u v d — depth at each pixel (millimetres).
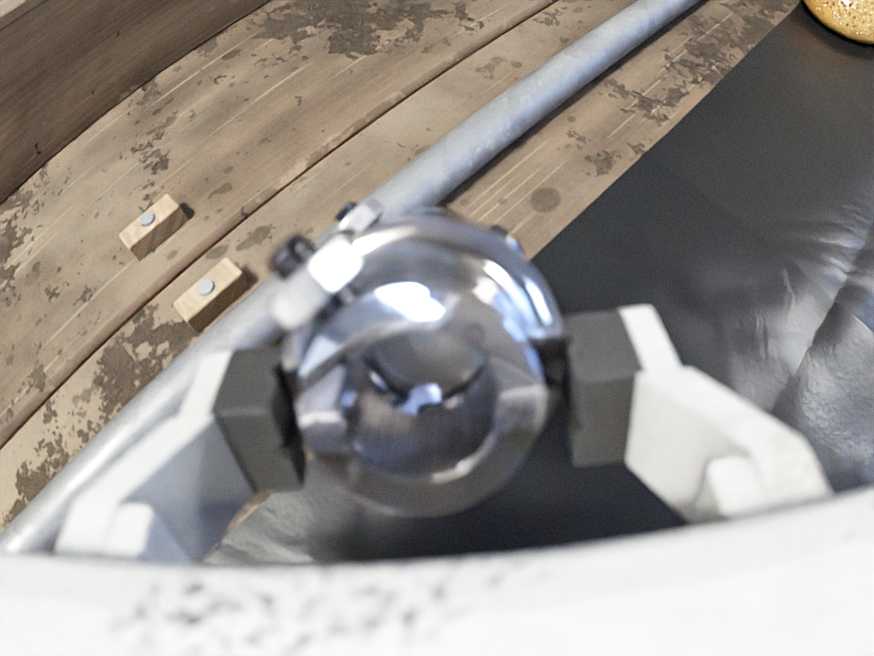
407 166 248
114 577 51
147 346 237
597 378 80
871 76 303
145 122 295
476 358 107
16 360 236
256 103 295
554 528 202
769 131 279
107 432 200
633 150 273
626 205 258
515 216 258
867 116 286
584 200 261
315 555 200
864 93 296
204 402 84
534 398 70
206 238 259
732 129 279
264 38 320
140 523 66
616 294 240
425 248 84
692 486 76
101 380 230
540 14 321
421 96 291
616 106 286
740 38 315
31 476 212
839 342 226
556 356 89
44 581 50
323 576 51
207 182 273
